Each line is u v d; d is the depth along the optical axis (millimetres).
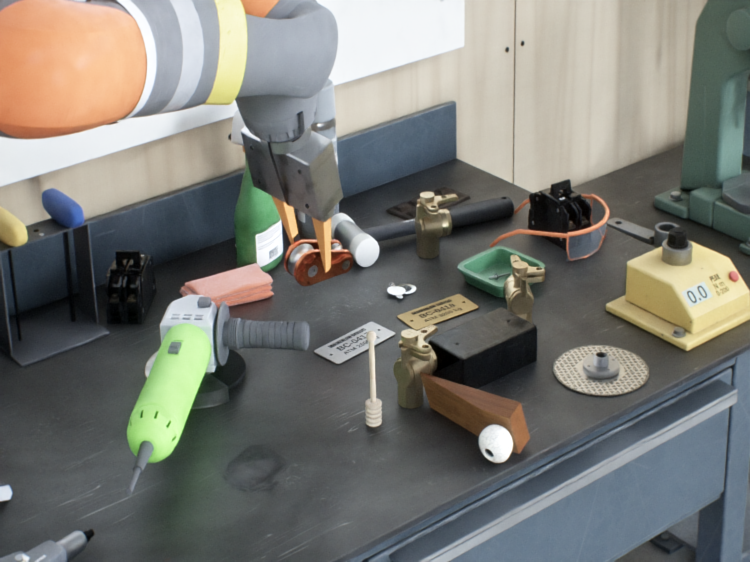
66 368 2018
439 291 2184
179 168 2284
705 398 2050
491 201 2385
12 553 1663
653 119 2953
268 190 2001
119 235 2229
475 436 1845
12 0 1473
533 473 1898
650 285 2070
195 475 1787
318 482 1767
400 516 1704
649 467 2050
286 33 1737
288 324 1918
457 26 2510
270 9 1774
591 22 2765
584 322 2090
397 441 1840
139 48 1546
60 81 1450
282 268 2263
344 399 1929
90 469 1805
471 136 2653
